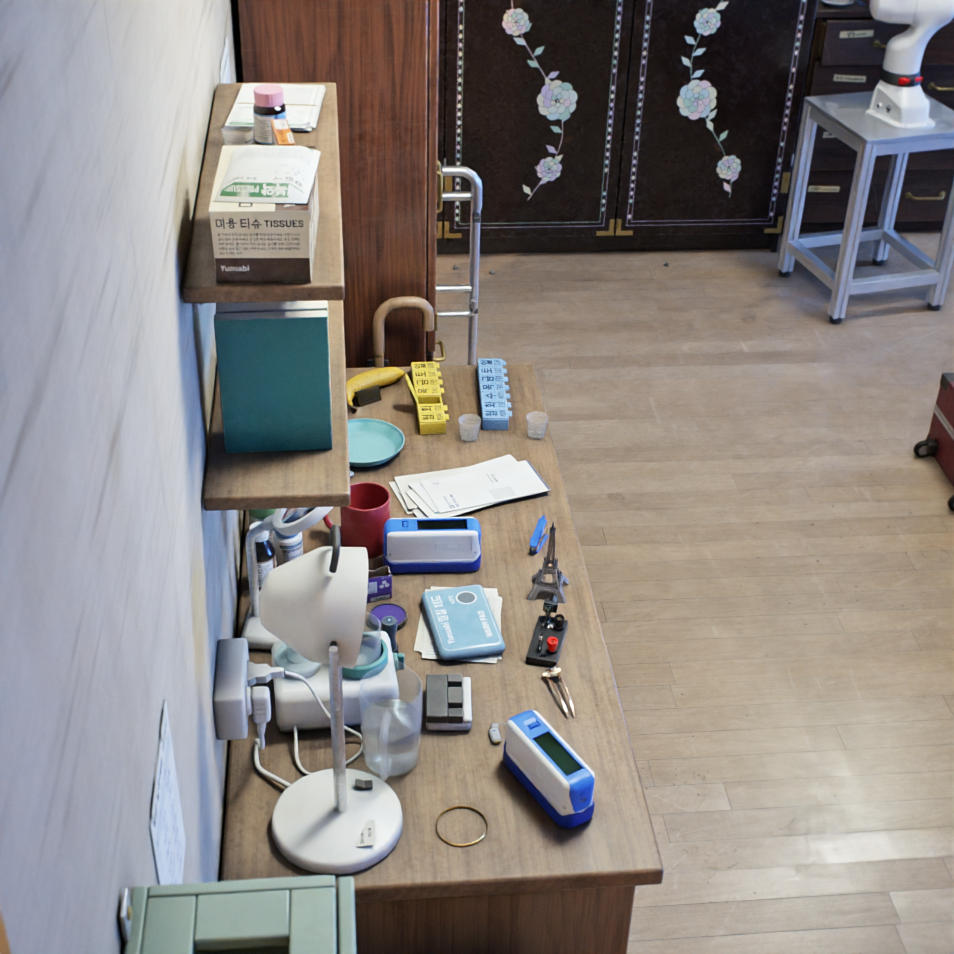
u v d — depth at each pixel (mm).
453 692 2003
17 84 784
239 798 1867
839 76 4846
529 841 1820
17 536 749
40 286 827
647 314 4647
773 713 3099
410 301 2808
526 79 4606
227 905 1060
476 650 2095
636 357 4406
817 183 5063
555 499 2458
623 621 3345
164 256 1427
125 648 1098
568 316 4621
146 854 1172
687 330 4563
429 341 2922
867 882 2718
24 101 800
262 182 1543
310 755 1936
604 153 4775
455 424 2653
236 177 1553
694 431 4055
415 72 2602
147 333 1282
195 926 1044
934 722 3089
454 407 2703
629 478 3846
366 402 2699
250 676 1848
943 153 5018
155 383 1326
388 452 2559
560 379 4280
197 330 1736
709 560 3551
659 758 2976
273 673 1859
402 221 2764
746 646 3282
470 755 1944
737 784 2921
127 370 1154
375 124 2650
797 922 2636
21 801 738
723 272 4925
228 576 2072
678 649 3267
